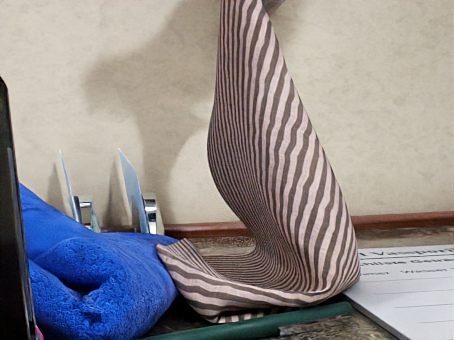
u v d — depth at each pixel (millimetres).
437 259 565
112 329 368
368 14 720
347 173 719
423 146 733
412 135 731
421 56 731
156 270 420
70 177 670
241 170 518
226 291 424
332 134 715
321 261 434
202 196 693
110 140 676
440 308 442
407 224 714
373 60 722
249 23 491
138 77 680
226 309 428
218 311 427
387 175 726
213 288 426
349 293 478
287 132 464
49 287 366
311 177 452
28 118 663
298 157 457
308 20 709
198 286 428
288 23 706
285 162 459
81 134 672
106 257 378
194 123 690
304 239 443
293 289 465
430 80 734
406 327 409
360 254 586
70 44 669
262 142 473
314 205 447
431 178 735
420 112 732
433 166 735
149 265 415
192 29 689
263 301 426
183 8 687
